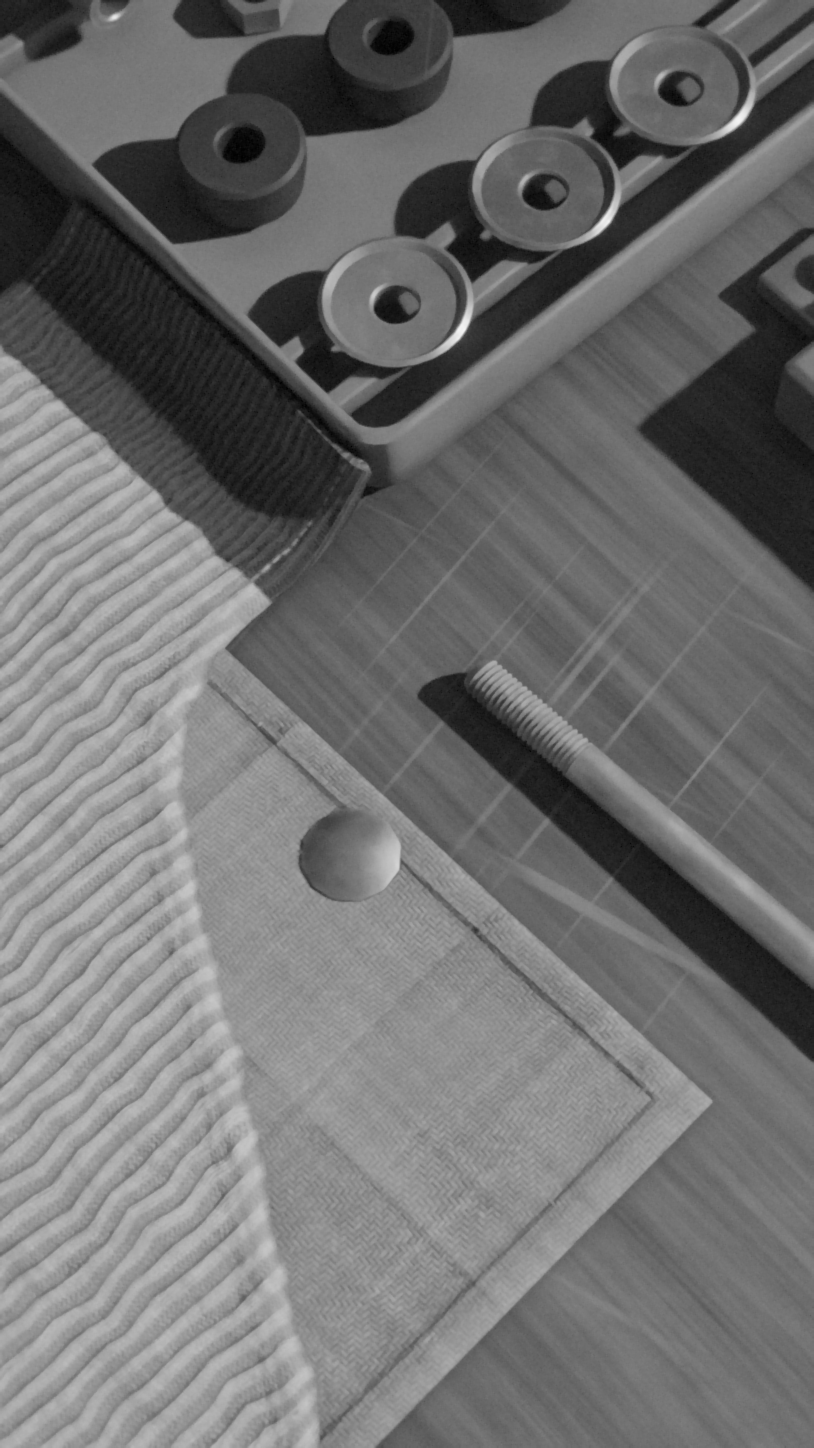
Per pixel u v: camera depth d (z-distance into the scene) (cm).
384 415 44.2
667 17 47.7
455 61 47.4
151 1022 39.3
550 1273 38.0
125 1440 36.6
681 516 43.4
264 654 42.6
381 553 43.3
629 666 42.3
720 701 41.9
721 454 43.9
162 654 42.0
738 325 45.0
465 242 45.4
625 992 39.8
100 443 43.9
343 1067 39.3
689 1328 37.6
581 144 45.3
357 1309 37.7
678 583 42.9
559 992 39.7
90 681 41.8
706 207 44.0
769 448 43.9
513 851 40.9
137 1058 39.0
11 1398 36.9
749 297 45.3
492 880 40.7
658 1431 37.0
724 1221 38.3
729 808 41.1
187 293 44.0
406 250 44.5
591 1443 36.9
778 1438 36.9
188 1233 37.8
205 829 41.1
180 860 40.4
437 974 39.9
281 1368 36.9
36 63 47.7
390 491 43.9
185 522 43.2
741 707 41.9
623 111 45.6
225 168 44.7
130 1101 38.7
